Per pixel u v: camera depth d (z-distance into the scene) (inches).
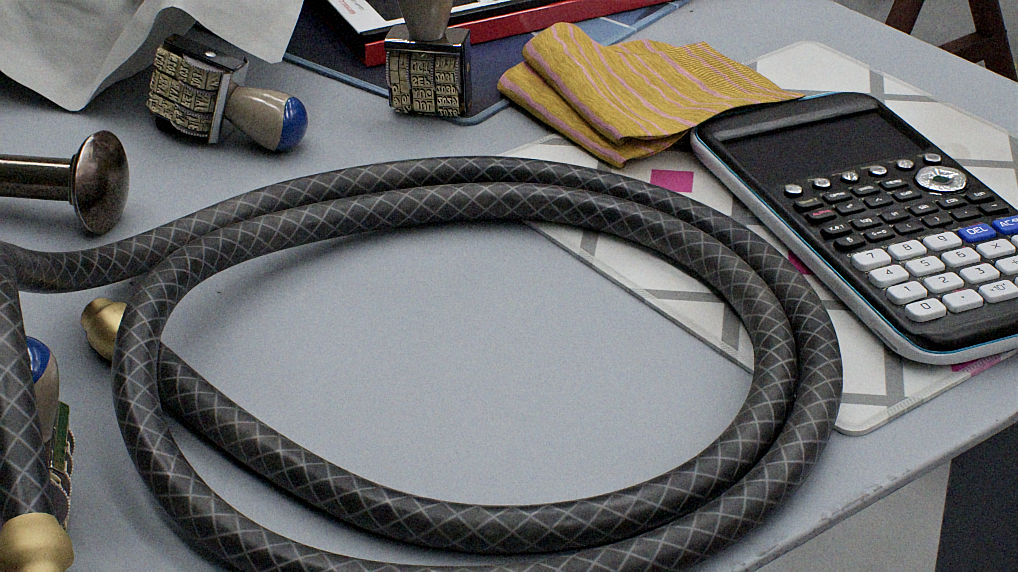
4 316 20.44
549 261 27.62
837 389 23.75
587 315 26.35
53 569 18.65
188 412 23.81
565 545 21.74
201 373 25.30
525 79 31.72
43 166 28.32
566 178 28.61
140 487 23.19
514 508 21.78
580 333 25.96
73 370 25.42
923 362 24.71
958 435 23.78
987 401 24.40
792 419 23.17
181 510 21.81
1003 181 29.26
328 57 33.69
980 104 31.74
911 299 25.16
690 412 24.32
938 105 31.56
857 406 24.22
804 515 22.47
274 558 21.15
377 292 26.98
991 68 90.73
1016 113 31.43
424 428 24.13
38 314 26.65
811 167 28.67
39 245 28.31
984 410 24.23
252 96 30.32
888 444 23.65
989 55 89.41
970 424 23.97
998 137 30.52
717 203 28.84
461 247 28.02
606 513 21.75
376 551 22.06
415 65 30.98
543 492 22.95
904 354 24.77
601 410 24.39
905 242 26.33
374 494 22.06
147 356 23.59
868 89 32.13
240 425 23.28
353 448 23.79
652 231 27.29
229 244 26.30
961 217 26.91
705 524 21.50
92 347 25.48
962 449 23.72
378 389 24.90
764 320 24.99
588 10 34.72
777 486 22.16
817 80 32.47
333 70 33.22
